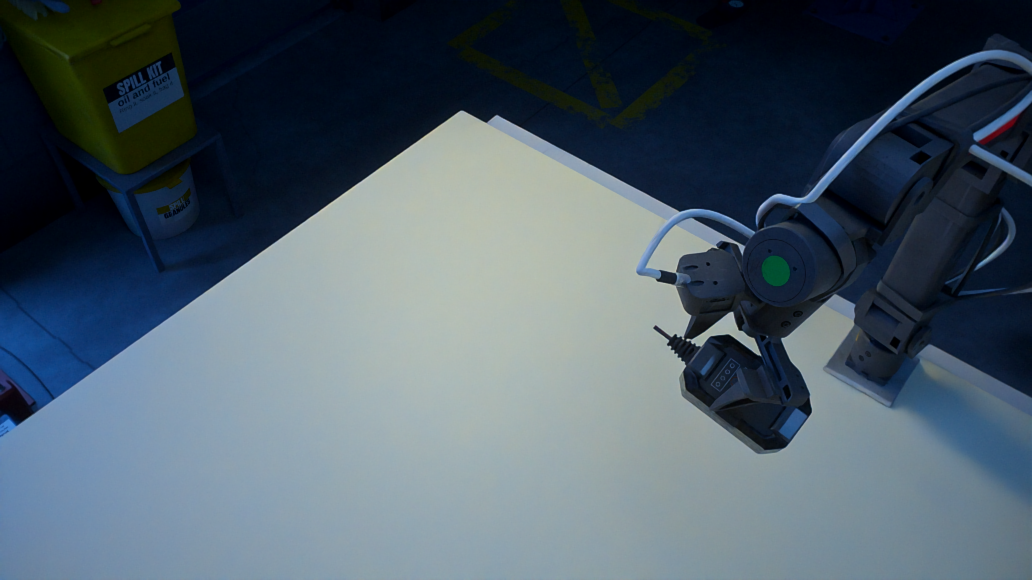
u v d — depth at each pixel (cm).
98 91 200.8
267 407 107.4
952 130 65.7
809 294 64.7
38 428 104.9
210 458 102.7
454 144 140.5
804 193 70.5
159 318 229.8
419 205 131.2
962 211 88.0
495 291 120.3
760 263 67.0
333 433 105.2
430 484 101.0
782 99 296.1
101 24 197.4
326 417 106.6
